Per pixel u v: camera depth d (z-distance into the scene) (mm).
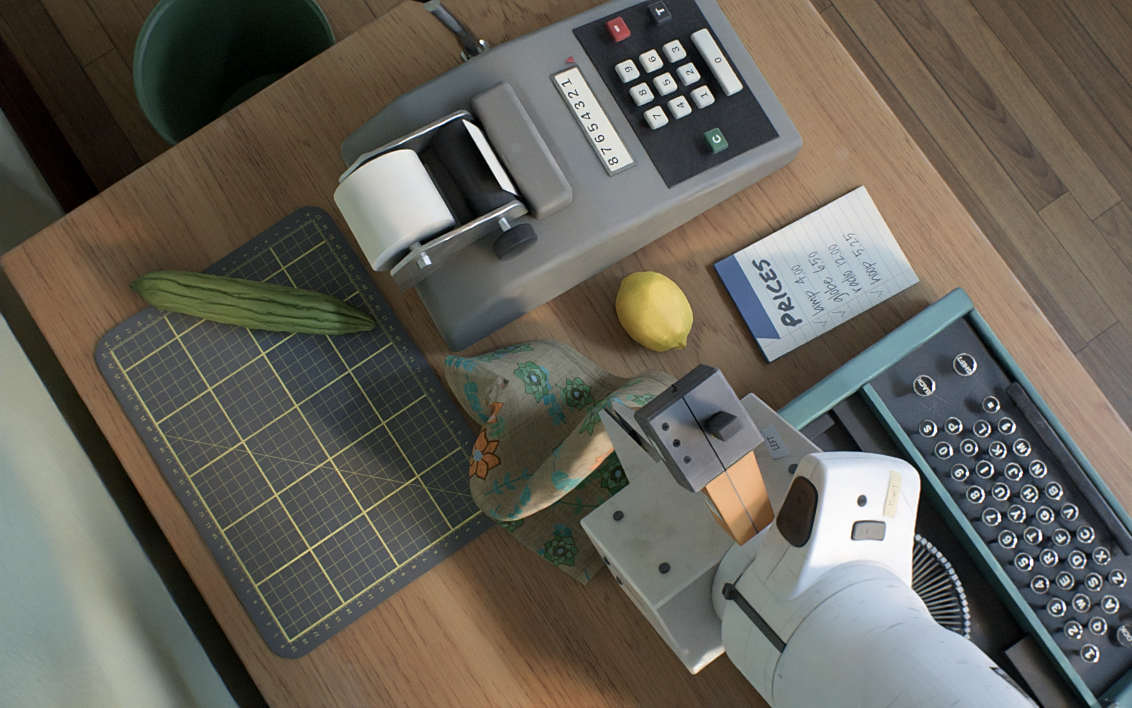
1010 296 1064
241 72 1862
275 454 1039
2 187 1403
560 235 951
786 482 689
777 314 1054
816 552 617
